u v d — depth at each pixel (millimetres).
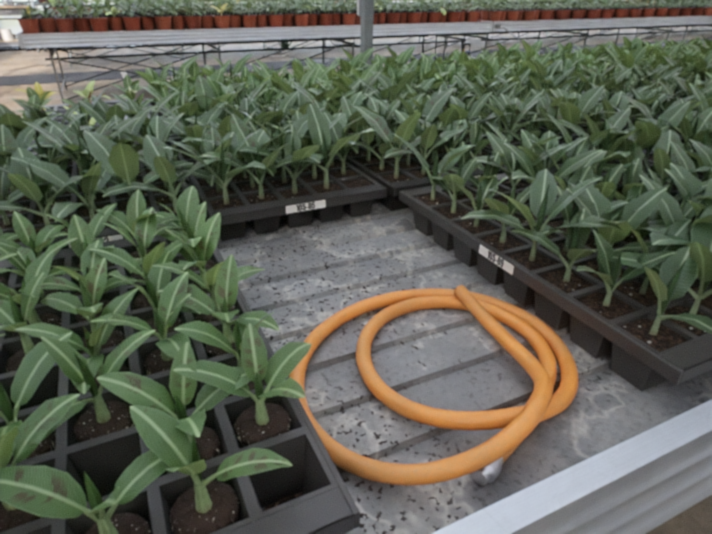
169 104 1335
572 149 893
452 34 8587
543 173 685
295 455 405
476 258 764
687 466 470
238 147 798
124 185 747
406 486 429
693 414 469
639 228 604
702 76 1651
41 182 729
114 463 403
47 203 773
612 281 555
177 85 1461
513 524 372
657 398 523
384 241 845
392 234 886
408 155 1012
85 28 5460
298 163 841
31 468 311
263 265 771
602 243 556
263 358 409
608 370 572
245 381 402
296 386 372
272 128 1051
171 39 5712
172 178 769
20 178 662
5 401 377
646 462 422
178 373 381
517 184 924
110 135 841
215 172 865
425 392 529
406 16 6967
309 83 1420
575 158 766
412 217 934
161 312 488
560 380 546
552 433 481
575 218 609
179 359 387
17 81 7308
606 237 609
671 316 499
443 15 7170
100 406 413
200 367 389
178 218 685
